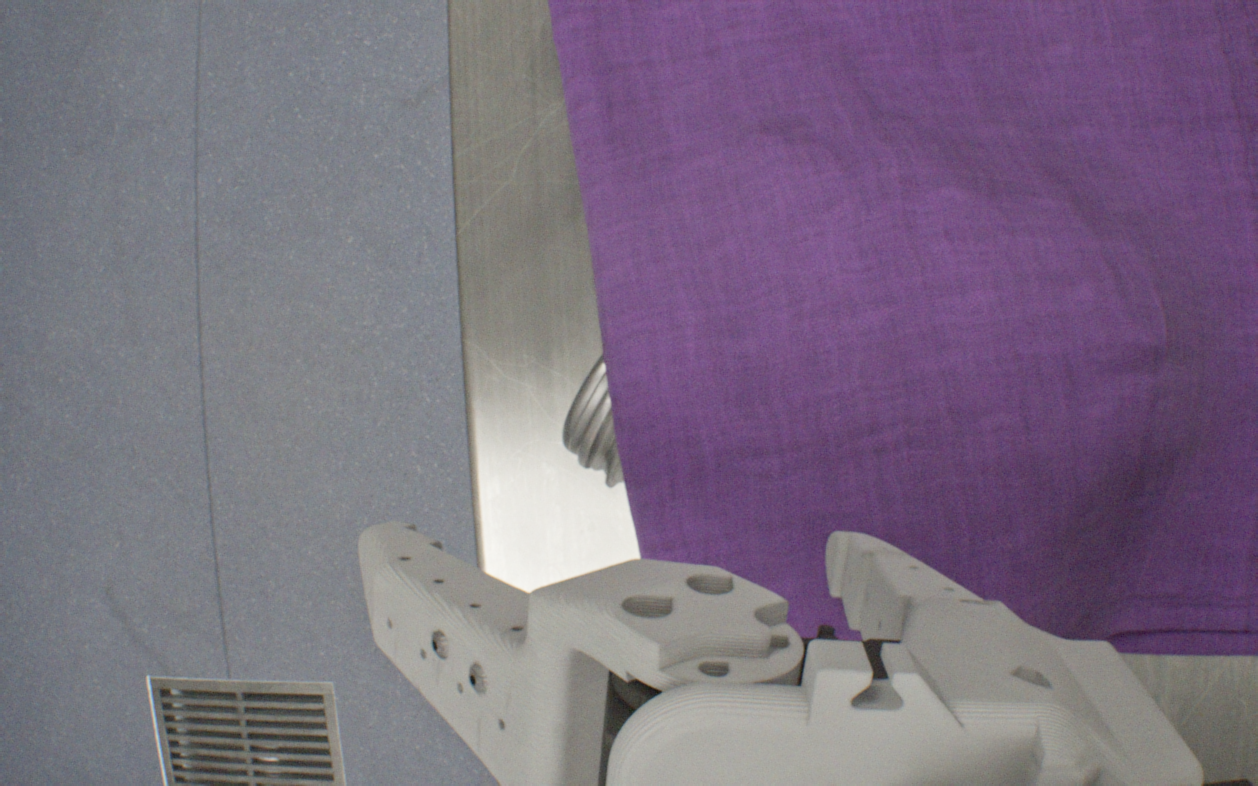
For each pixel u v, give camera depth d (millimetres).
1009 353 233
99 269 1243
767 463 233
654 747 100
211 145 1232
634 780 101
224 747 1238
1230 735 274
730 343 239
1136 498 250
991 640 114
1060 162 262
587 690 129
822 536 229
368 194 1216
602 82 277
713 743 100
